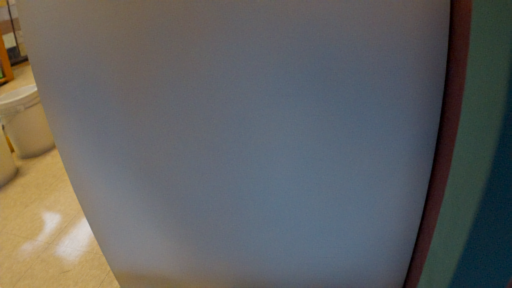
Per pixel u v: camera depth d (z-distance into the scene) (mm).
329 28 336
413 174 397
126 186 495
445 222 162
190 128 424
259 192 452
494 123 110
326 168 416
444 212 165
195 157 444
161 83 401
